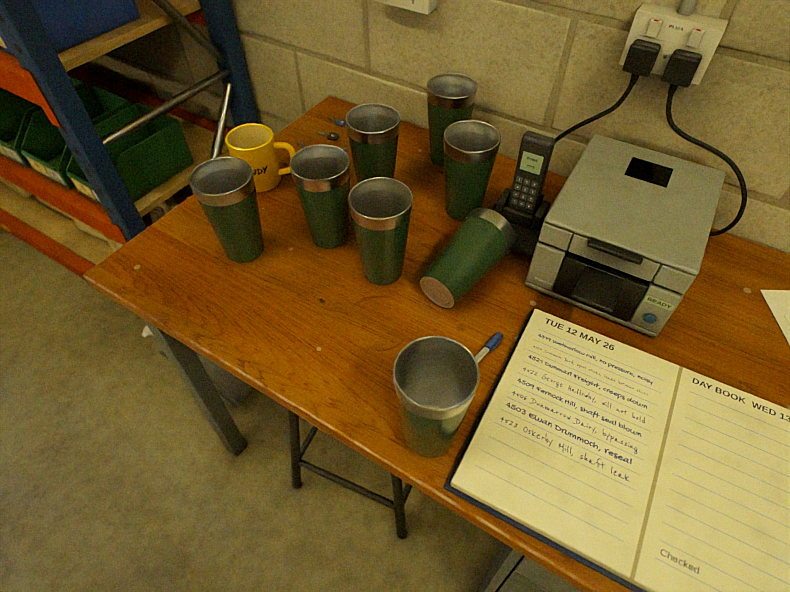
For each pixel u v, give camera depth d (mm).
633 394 655
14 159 1330
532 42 854
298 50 1143
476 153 767
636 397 652
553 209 699
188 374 1044
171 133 1241
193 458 1365
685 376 672
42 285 1750
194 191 711
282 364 702
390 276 778
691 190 726
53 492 1306
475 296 781
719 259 834
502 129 995
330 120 1090
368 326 744
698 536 547
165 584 1175
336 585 1175
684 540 544
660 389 660
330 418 651
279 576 1187
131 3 1032
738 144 790
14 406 1459
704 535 547
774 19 667
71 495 1302
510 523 568
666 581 519
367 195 738
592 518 558
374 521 1265
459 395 588
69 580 1179
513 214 847
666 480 585
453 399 607
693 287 795
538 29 835
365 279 802
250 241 793
